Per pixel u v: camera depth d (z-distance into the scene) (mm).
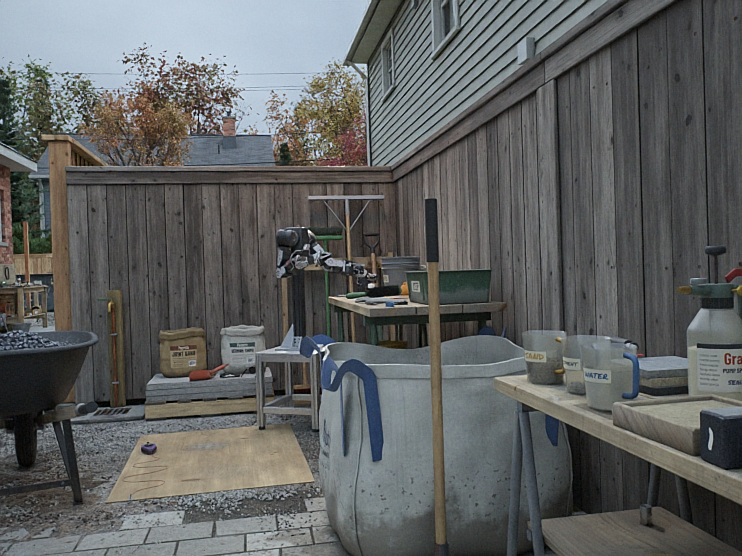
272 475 3085
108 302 4727
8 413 2710
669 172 1843
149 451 3500
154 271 4915
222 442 3725
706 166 1695
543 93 2557
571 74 2370
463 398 2104
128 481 3063
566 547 1586
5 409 2684
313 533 2400
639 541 1608
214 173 4978
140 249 4896
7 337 3004
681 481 1751
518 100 2796
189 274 4963
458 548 2094
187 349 4617
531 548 2155
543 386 1714
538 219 2680
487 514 2085
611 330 2165
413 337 4802
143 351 4904
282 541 2338
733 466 984
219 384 4471
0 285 12153
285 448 3555
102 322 4847
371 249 5075
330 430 2314
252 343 4699
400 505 2058
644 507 1707
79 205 4813
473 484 2083
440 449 1957
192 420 4336
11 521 2599
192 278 4968
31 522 2586
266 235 5070
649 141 1929
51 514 2668
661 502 1930
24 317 12167
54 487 2748
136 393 4896
